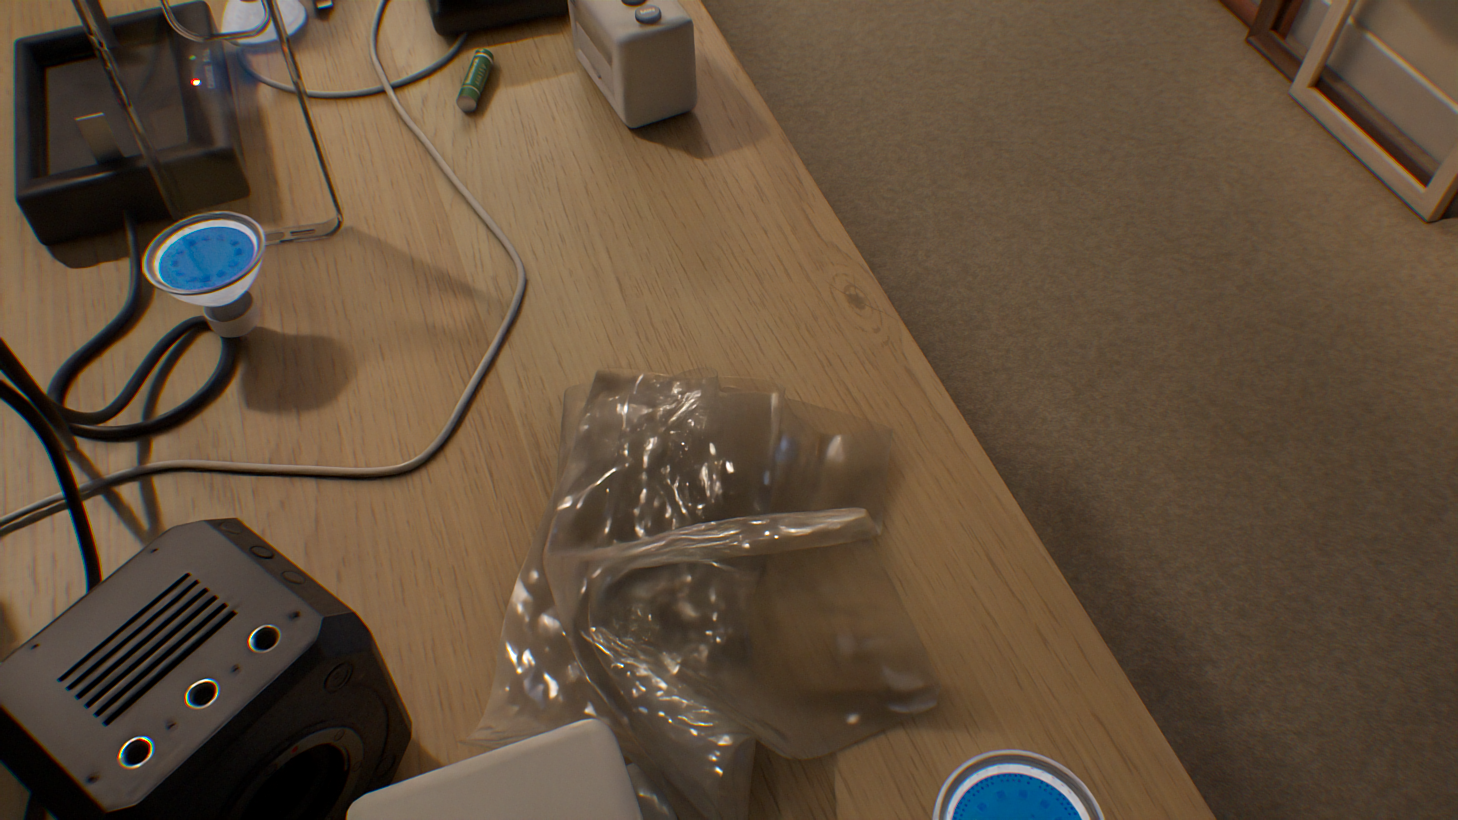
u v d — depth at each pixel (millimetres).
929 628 478
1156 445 1637
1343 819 1321
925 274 1847
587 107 686
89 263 619
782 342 573
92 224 622
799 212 628
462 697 465
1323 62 2026
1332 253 1851
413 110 688
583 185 645
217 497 526
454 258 614
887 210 1937
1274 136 2022
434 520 516
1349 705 1401
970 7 2273
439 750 452
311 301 598
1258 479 1599
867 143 2039
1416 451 1619
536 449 538
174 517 520
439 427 547
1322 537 1541
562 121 679
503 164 657
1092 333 1764
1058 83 2125
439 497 523
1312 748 1371
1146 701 1411
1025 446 1642
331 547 509
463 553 505
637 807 366
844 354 567
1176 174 1971
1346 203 1918
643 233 621
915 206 1941
